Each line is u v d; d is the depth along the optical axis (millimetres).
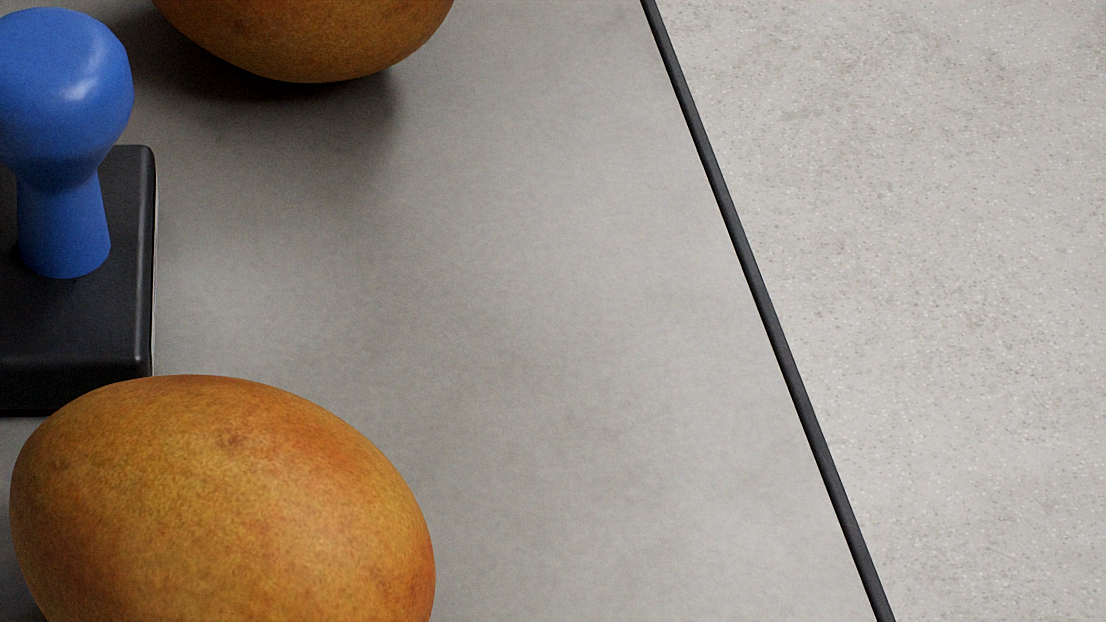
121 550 403
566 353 506
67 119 448
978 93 1940
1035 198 1864
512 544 472
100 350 473
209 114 546
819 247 1813
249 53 526
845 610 467
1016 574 1621
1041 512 1658
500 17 575
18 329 476
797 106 1915
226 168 535
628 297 518
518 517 476
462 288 516
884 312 1773
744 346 511
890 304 1779
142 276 488
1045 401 1726
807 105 1916
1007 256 1820
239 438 407
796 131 1895
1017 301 1790
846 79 1940
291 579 398
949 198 1857
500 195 536
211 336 502
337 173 537
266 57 525
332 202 530
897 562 1621
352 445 416
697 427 495
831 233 1823
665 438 492
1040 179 1878
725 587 469
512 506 478
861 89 1933
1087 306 1791
